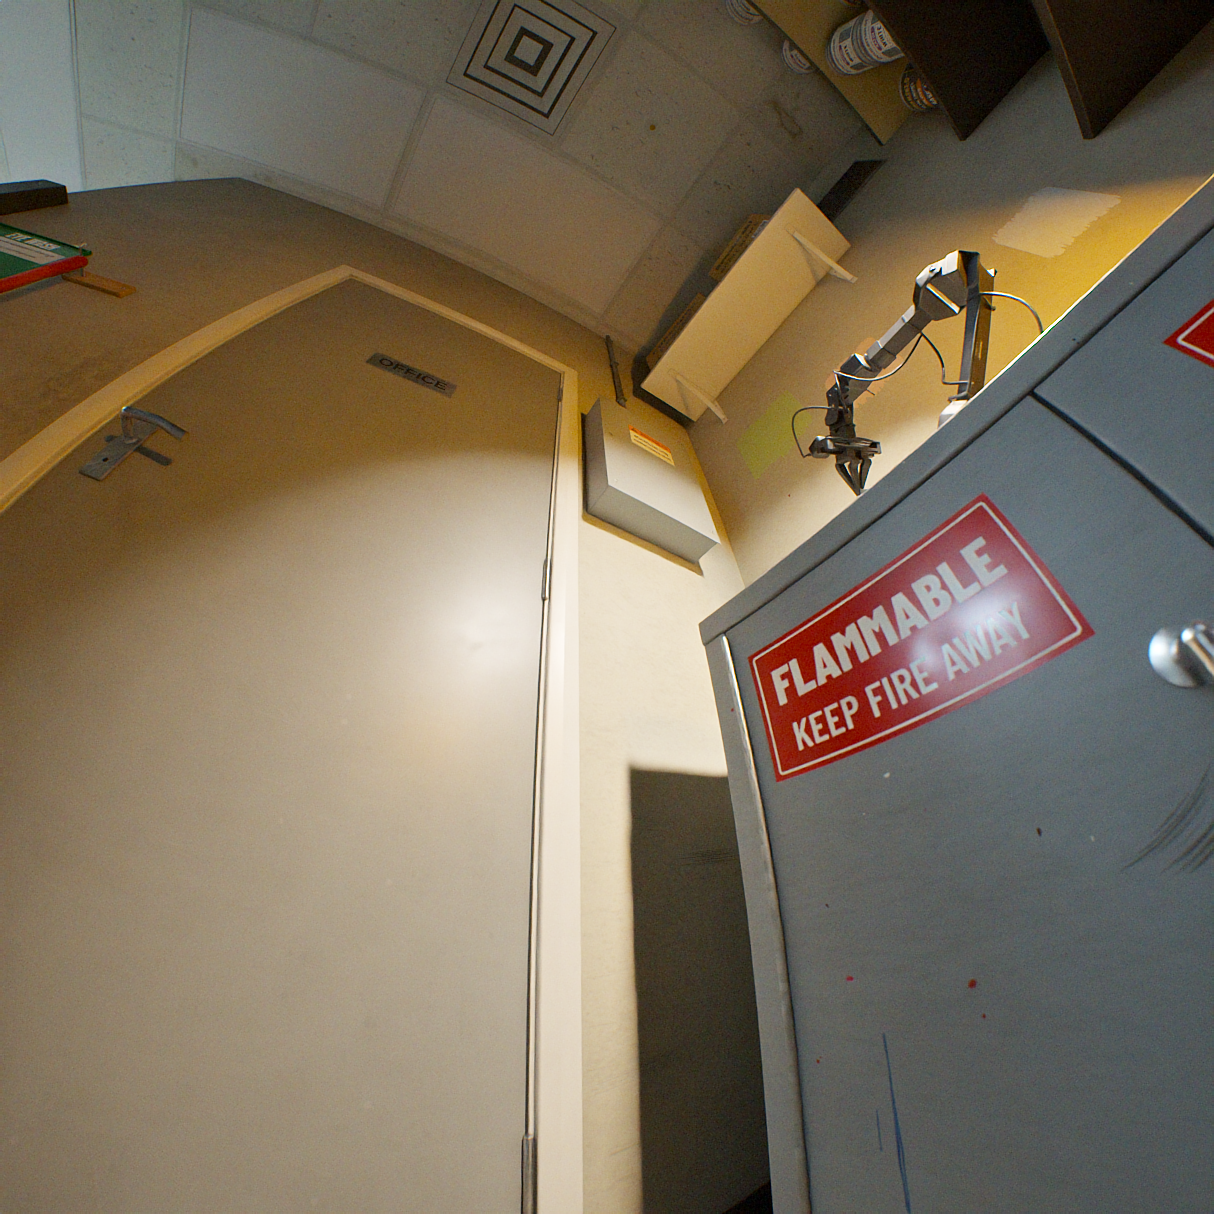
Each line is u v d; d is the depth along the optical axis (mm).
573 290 1776
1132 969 88
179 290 598
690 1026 376
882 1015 187
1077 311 189
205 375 539
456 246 1574
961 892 188
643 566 894
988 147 563
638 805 549
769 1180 258
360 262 1112
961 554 271
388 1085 222
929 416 711
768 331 1302
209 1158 121
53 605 270
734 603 506
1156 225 276
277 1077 185
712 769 662
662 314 1867
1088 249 389
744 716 431
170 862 241
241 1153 134
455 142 1205
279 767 348
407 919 330
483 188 1375
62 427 333
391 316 984
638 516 900
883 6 425
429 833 394
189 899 234
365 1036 242
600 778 545
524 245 1594
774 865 329
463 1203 173
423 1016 277
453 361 998
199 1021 182
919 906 208
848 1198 121
